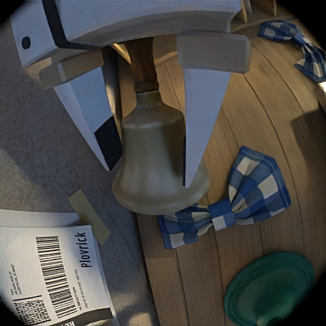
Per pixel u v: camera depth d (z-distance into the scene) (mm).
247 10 136
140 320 132
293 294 60
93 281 108
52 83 61
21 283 60
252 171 122
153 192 98
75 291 94
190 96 51
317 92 75
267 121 127
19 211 86
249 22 137
